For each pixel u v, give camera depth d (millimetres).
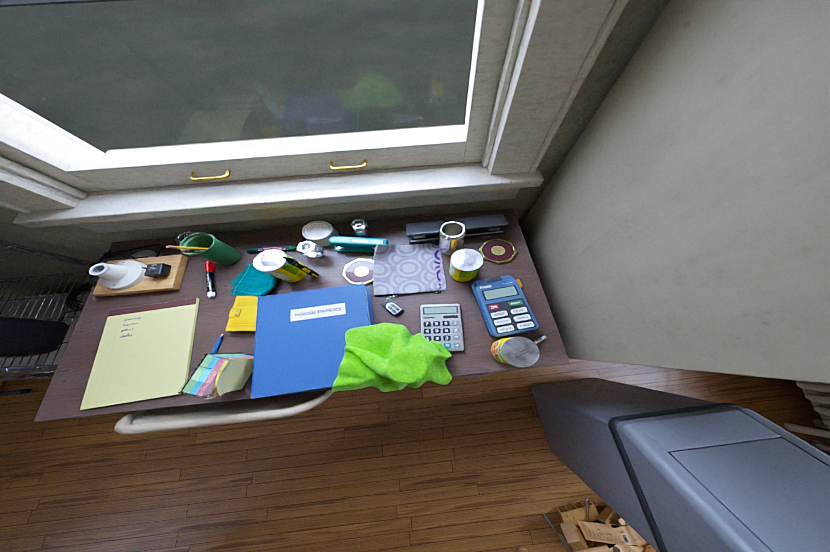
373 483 1063
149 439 1135
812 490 442
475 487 1055
